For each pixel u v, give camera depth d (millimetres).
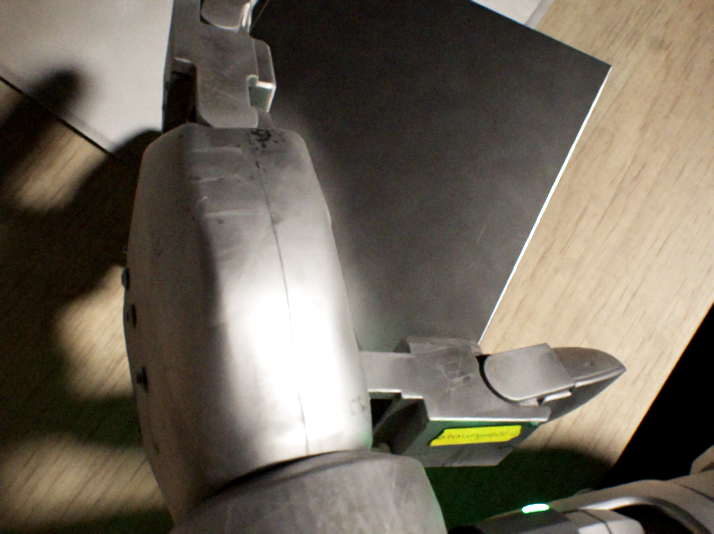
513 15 276
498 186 256
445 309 248
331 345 119
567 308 258
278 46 266
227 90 147
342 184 256
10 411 250
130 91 270
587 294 259
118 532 243
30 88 270
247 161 129
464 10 269
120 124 267
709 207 265
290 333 115
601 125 271
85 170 266
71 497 245
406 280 250
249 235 118
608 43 277
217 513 99
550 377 161
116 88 270
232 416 108
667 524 141
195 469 112
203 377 110
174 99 158
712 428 1130
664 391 1140
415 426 146
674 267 261
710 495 134
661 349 255
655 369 254
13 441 248
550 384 160
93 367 253
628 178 267
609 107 272
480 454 160
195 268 114
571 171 267
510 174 257
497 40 267
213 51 157
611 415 251
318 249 125
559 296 259
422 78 264
